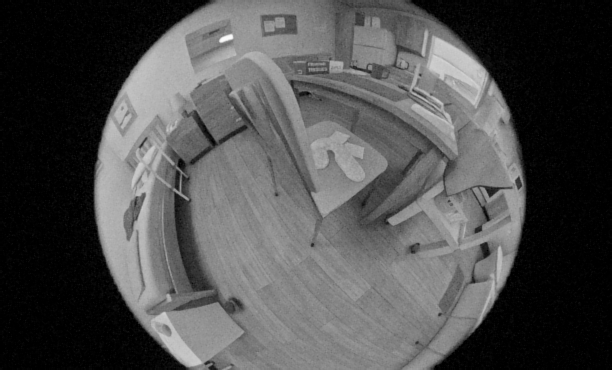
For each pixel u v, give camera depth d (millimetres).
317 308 548
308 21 629
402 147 1210
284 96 69
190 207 905
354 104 345
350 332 427
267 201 921
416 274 573
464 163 166
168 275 279
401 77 988
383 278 610
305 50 1179
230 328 353
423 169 267
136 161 489
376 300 536
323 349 356
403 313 428
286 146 107
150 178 463
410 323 351
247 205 908
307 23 668
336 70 405
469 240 197
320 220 396
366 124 1422
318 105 1716
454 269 469
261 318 495
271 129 84
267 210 885
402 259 654
